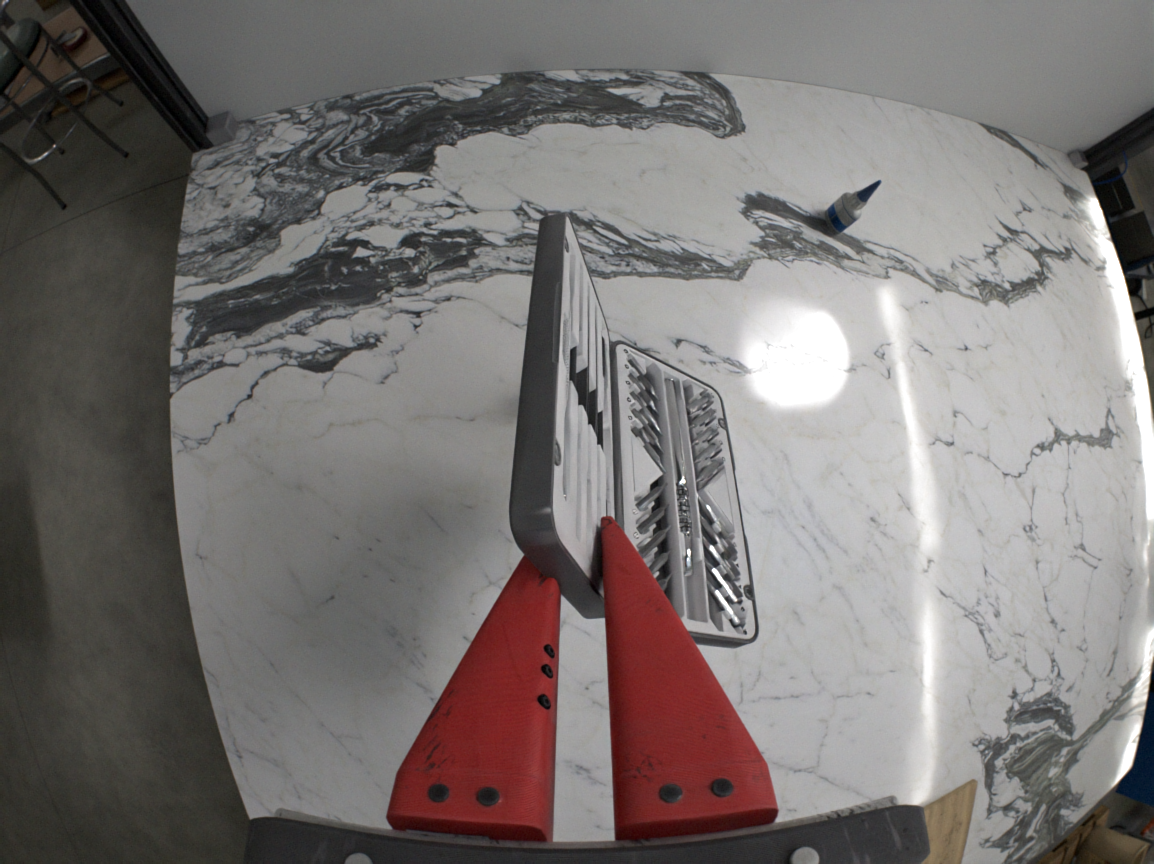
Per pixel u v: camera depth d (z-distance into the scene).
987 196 0.584
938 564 0.510
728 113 0.542
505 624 0.143
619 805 0.093
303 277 0.472
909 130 0.578
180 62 0.356
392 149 0.495
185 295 0.456
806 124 0.554
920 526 0.512
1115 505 0.562
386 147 0.495
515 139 0.510
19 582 1.122
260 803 0.406
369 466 0.461
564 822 0.440
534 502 0.144
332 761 0.424
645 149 0.524
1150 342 1.779
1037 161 0.618
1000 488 0.531
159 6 0.277
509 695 0.119
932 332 0.540
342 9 0.371
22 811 0.959
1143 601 0.559
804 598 0.489
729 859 0.075
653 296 0.505
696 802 0.090
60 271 1.254
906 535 0.509
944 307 0.547
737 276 0.518
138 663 1.169
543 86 0.521
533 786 0.097
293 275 0.471
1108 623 0.541
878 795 0.474
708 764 0.098
